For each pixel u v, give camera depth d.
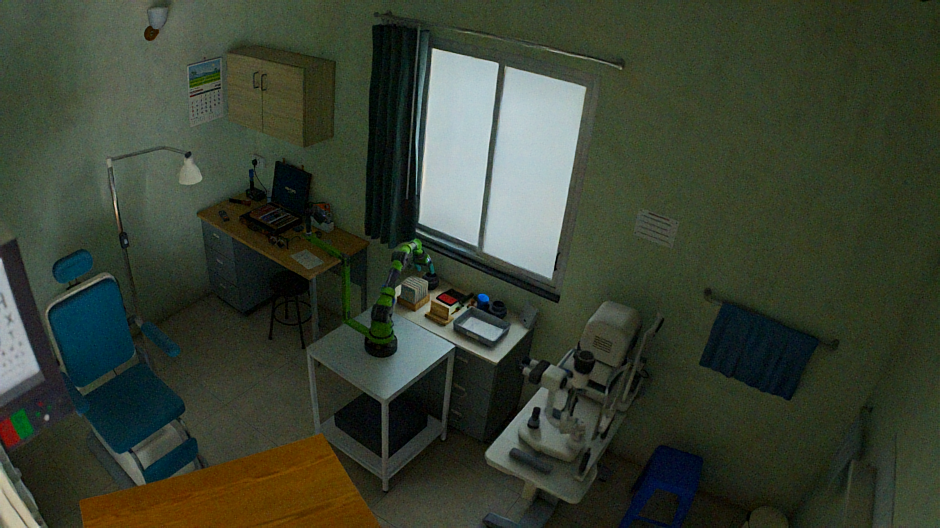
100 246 3.390
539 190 3.148
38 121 2.693
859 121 2.080
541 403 2.814
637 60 2.546
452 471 3.281
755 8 2.159
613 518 3.053
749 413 2.874
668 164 2.658
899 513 1.432
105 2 2.799
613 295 3.083
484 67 3.076
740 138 2.421
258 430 3.343
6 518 1.176
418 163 3.550
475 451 3.434
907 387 1.917
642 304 3.007
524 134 3.068
